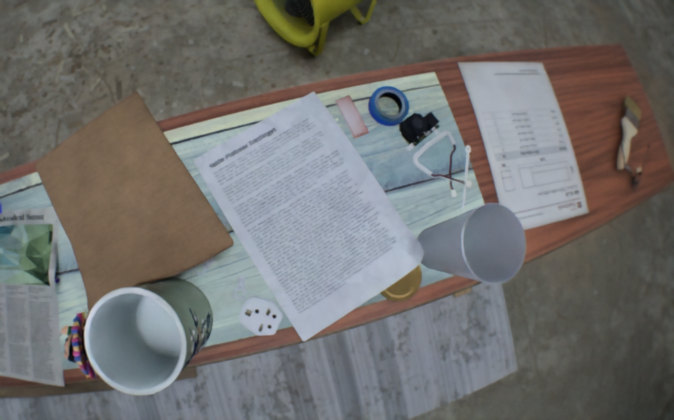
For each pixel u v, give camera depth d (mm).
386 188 446
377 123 464
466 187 441
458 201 441
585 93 474
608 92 475
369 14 1110
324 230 437
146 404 953
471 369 950
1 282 430
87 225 440
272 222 440
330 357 975
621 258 997
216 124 468
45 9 1255
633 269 985
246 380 966
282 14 1106
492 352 957
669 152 1080
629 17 1242
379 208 441
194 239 423
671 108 1128
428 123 443
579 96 473
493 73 479
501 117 464
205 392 960
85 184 451
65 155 461
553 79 479
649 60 1186
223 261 433
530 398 919
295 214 442
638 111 447
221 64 1166
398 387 949
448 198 442
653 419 829
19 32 1236
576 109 468
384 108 468
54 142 1127
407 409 934
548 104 469
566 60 487
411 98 471
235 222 441
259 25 1196
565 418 889
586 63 487
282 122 466
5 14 1267
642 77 1161
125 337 361
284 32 1103
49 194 450
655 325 927
